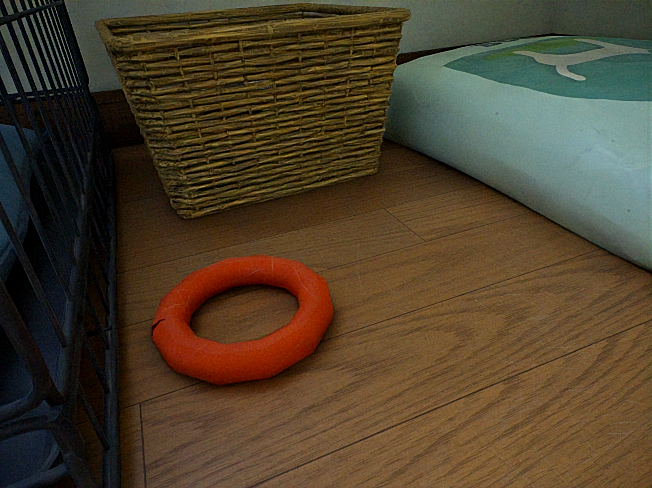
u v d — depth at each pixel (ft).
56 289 1.181
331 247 1.426
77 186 1.792
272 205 1.715
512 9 3.000
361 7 1.850
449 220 1.537
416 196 1.714
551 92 1.535
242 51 1.391
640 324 1.056
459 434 0.832
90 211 1.167
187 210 1.640
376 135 1.807
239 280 1.224
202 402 0.927
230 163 1.591
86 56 2.202
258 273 1.225
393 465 0.787
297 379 0.966
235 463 0.807
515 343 1.023
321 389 0.939
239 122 1.521
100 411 0.923
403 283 1.241
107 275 1.264
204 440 0.850
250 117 1.513
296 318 1.015
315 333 0.996
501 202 1.632
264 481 0.775
